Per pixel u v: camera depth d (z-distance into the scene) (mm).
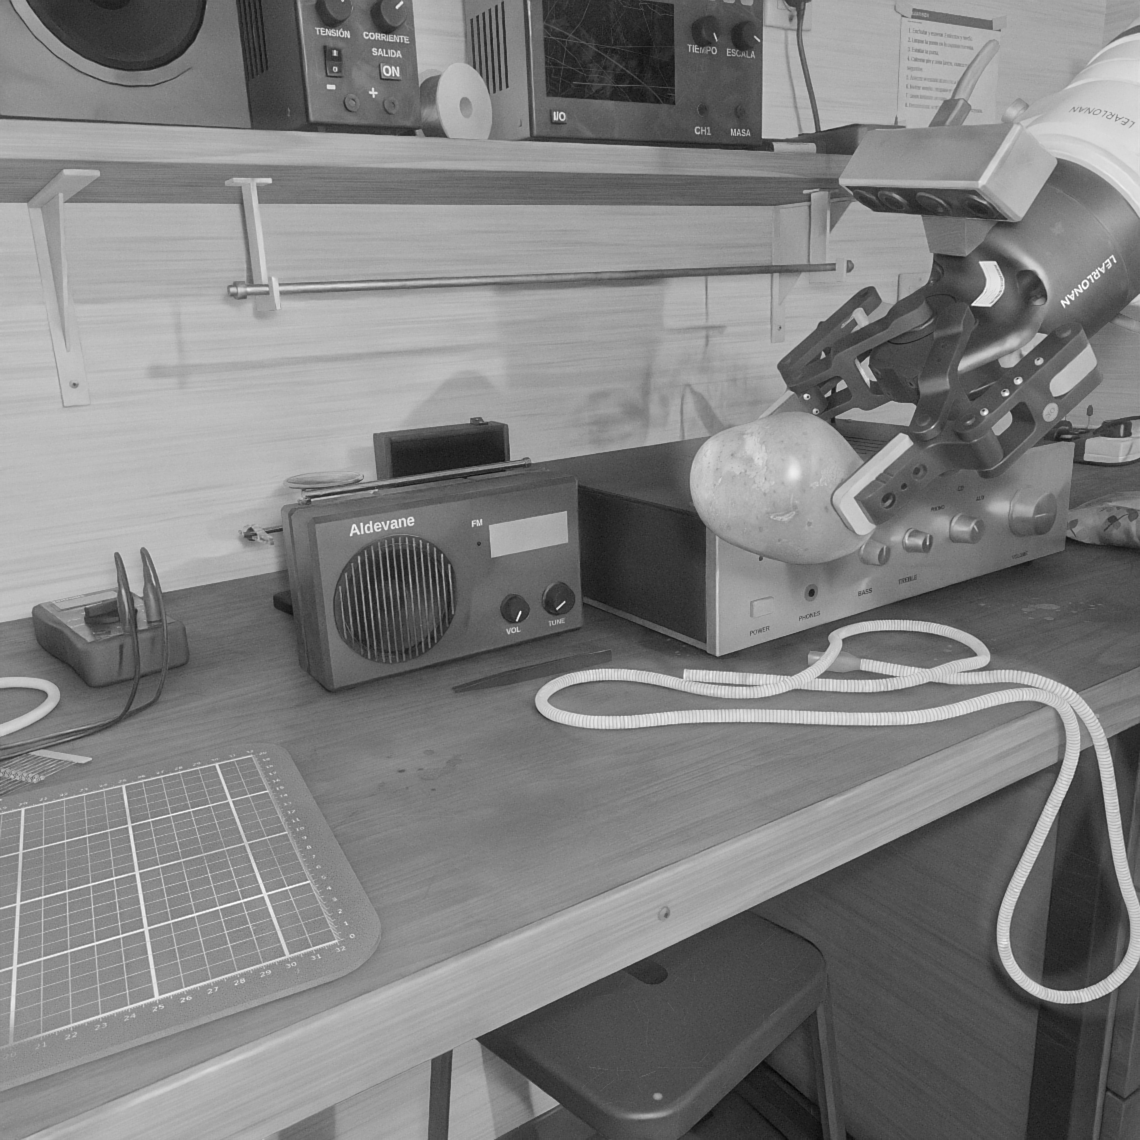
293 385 977
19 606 887
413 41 714
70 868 476
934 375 387
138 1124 342
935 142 381
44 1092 346
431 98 784
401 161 716
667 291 1195
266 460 978
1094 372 367
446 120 783
